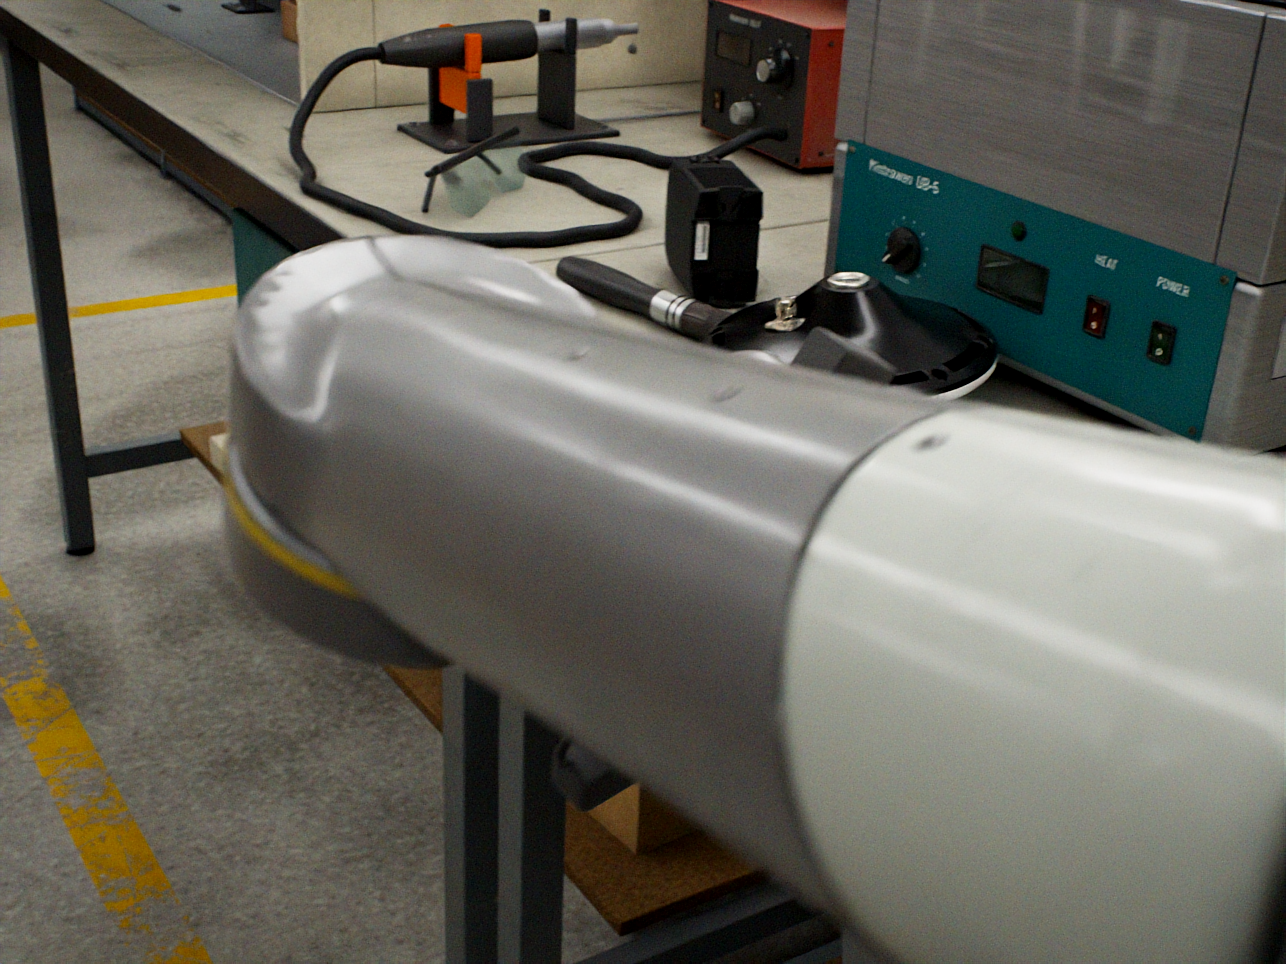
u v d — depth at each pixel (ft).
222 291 12.335
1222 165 2.527
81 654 7.524
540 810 4.025
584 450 0.806
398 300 1.118
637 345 0.897
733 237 3.343
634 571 0.731
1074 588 0.532
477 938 4.553
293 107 4.973
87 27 6.059
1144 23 2.599
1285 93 2.407
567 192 4.202
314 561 1.129
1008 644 0.538
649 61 5.488
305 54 4.822
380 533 0.975
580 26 4.732
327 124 4.785
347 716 7.154
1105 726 0.493
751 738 0.646
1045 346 2.928
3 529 8.627
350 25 4.861
